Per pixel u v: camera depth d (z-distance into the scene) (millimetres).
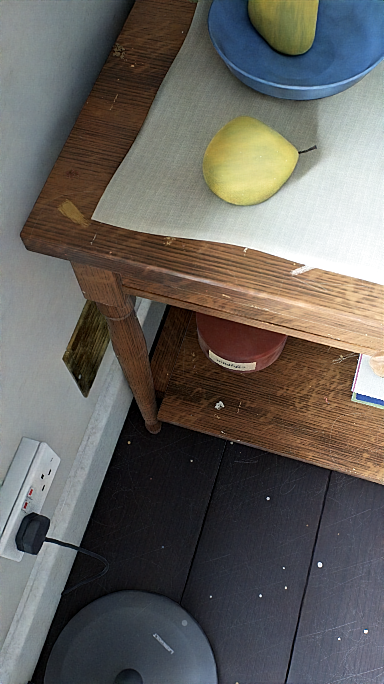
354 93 645
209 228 580
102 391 1123
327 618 1111
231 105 643
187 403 1120
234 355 1074
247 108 641
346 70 642
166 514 1196
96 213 592
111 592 1141
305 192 594
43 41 606
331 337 648
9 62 557
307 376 1134
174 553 1166
